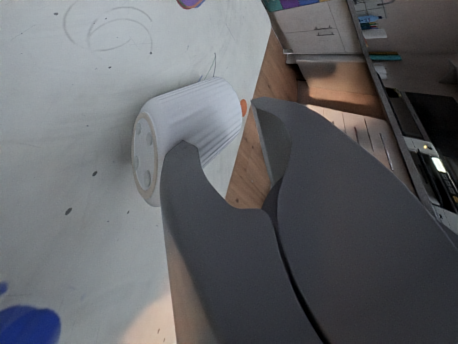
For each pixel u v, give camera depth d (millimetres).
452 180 891
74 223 117
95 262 120
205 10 292
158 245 151
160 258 150
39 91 121
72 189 121
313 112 87
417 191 809
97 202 129
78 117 133
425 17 1581
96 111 142
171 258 50
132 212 143
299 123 80
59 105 126
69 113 129
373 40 1955
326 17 1516
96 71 149
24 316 94
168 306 145
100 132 141
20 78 115
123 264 131
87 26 153
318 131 72
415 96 1404
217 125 152
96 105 143
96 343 111
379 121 1120
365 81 1633
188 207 54
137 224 144
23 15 124
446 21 1519
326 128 73
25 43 121
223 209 50
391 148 991
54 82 128
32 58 122
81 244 117
